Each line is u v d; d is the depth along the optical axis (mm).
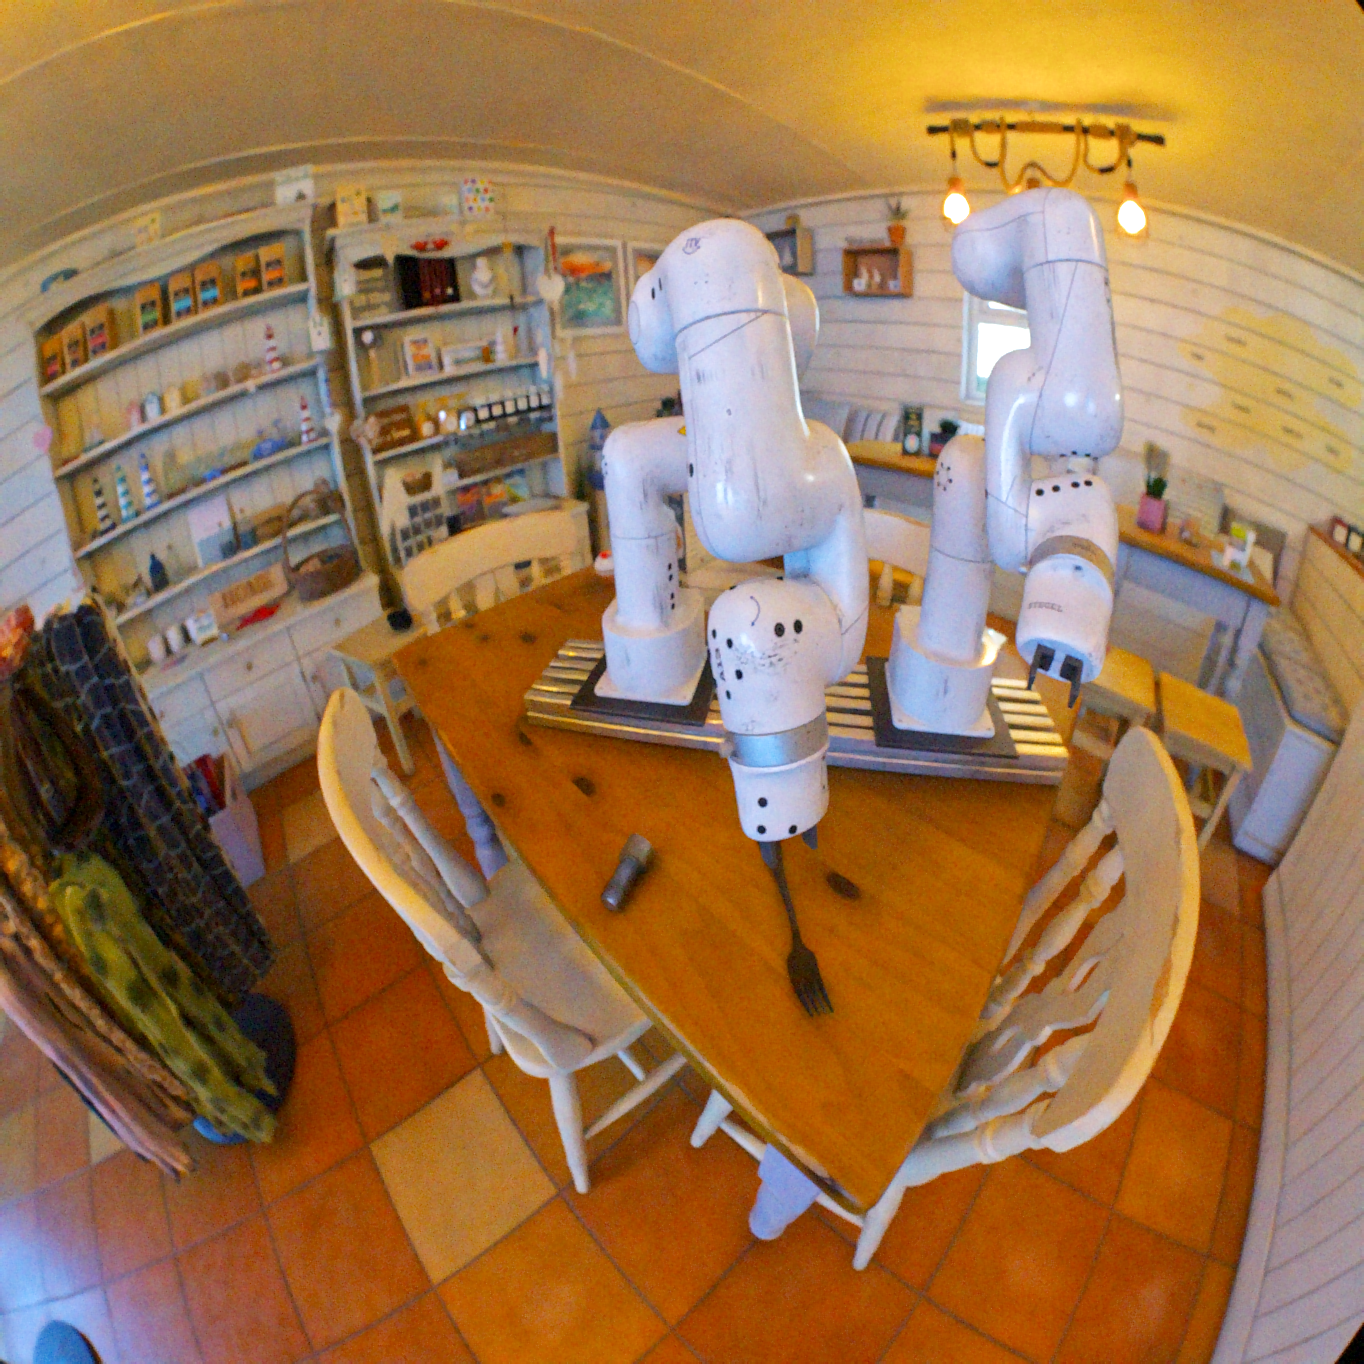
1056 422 303
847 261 2677
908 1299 514
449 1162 787
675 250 276
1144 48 471
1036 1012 422
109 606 1275
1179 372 1558
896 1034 326
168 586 1498
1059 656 304
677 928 431
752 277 263
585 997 684
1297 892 650
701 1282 611
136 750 618
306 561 1941
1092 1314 336
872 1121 277
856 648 350
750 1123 306
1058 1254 470
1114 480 1979
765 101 1552
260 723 1723
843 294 2923
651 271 333
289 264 1530
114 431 1192
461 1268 612
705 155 2157
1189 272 1295
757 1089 311
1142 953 265
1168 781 342
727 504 299
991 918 389
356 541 2022
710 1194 749
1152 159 968
